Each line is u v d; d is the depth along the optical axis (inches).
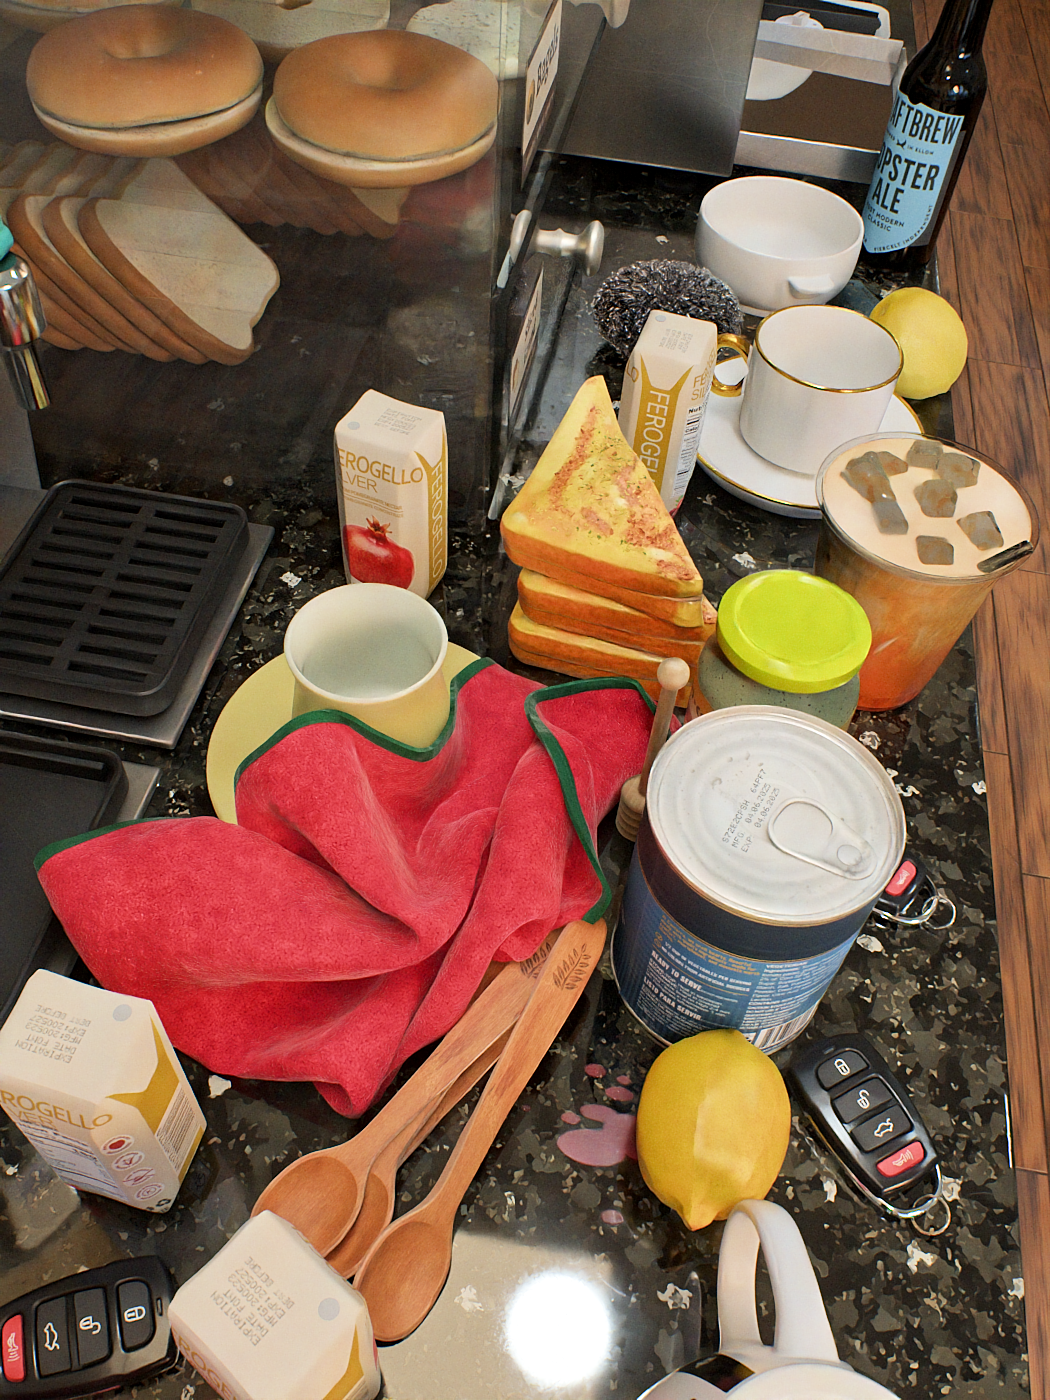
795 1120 17.50
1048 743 67.95
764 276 29.56
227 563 22.61
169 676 20.67
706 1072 15.75
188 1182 16.41
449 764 19.42
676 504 25.20
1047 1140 53.15
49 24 23.21
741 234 32.54
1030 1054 55.73
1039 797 65.44
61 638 21.23
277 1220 12.33
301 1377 11.37
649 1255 16.17
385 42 21.14
